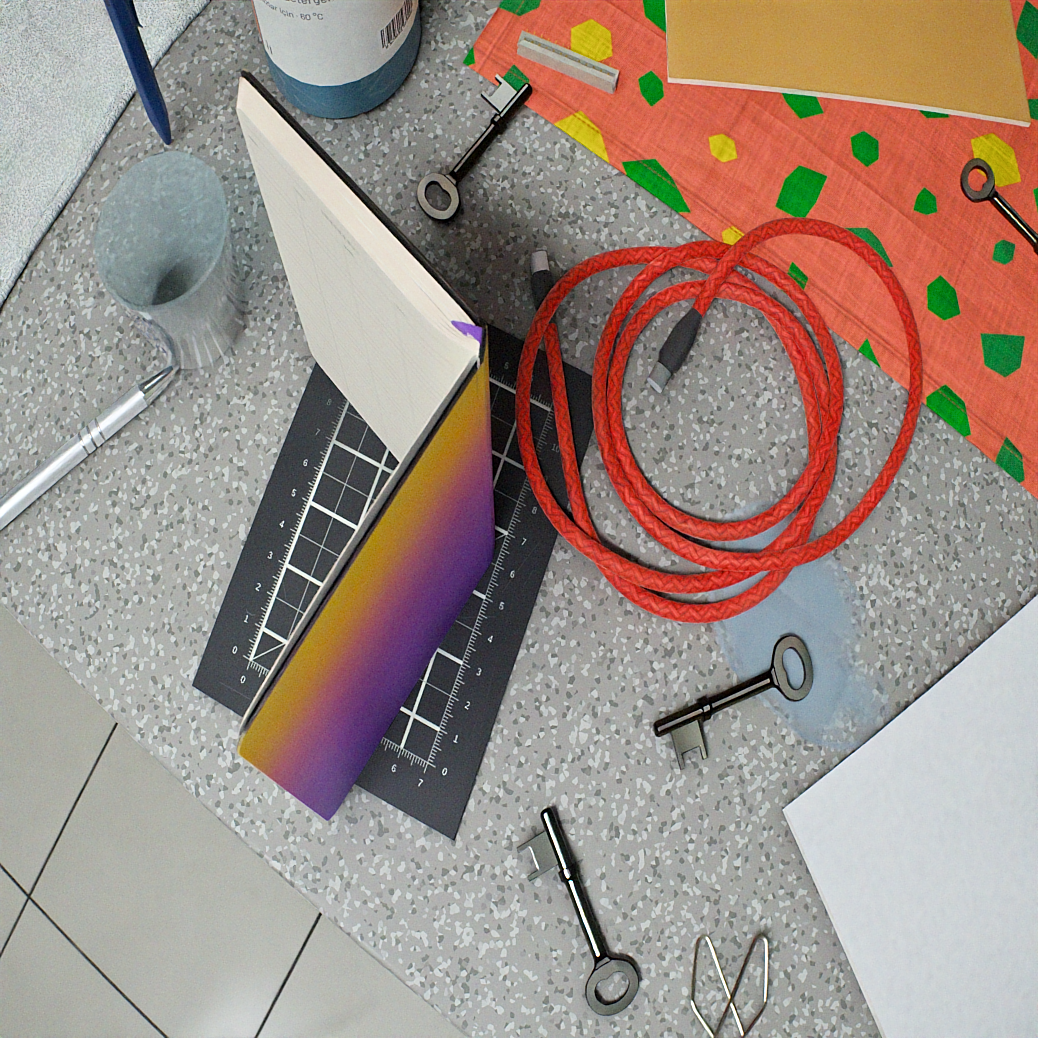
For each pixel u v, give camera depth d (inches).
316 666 14.04
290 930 53.53
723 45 23.09
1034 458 21.24
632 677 20.27
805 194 22.47
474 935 19.22
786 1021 18.88
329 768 17.44
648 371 21.59
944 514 21.00
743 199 22.42
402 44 21.94
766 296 21.43
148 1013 52.39
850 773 19.61
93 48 23.11
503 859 19.53
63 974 52.69
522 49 22.91
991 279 22.12
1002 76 23.12
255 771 19.83
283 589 20.49
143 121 22.85
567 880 19.16
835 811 19.45
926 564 20.77
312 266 16.99
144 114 22.89
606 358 21.31
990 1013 18.54
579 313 21.85
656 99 22.93
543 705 20.15
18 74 23.03
